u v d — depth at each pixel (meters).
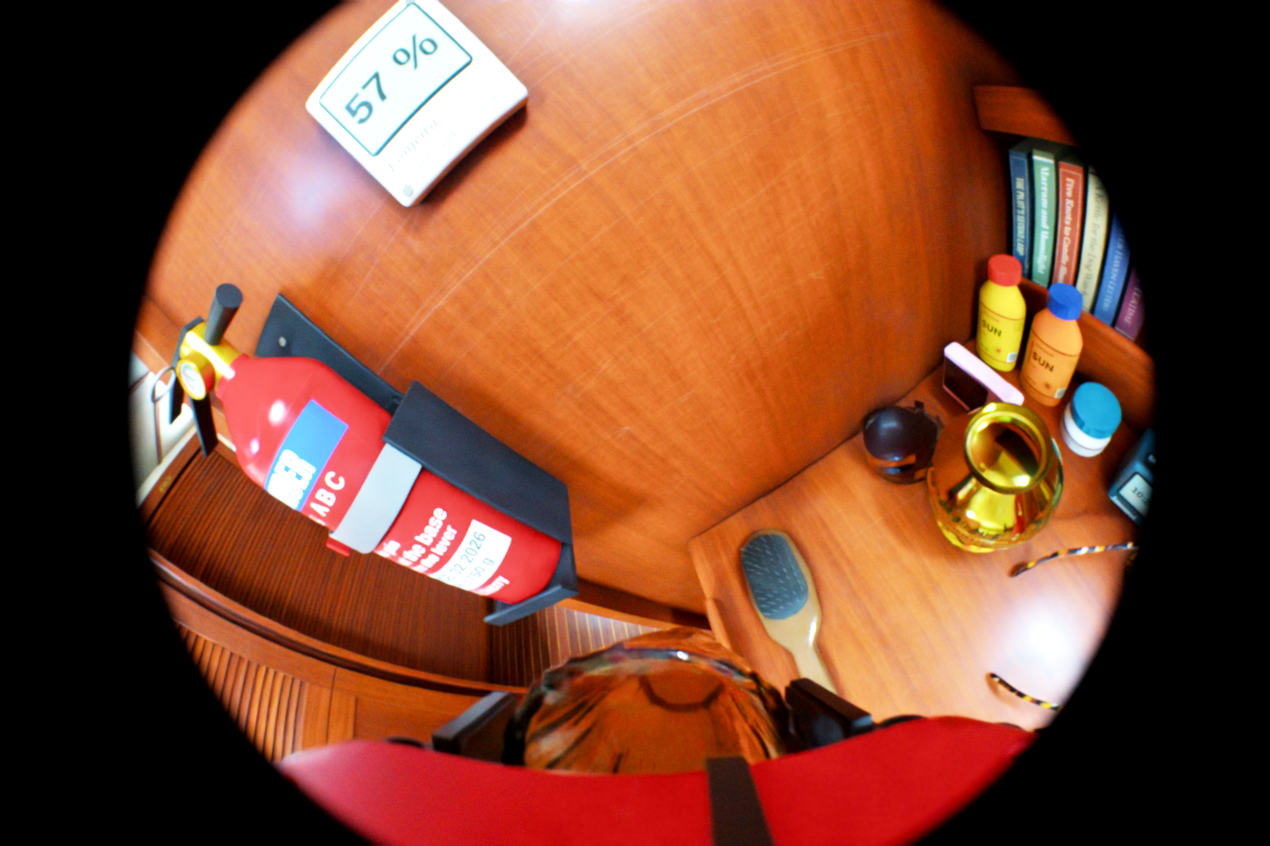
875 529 0.280
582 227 0.175
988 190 0.189
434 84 0.095
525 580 0.217
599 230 0.178
